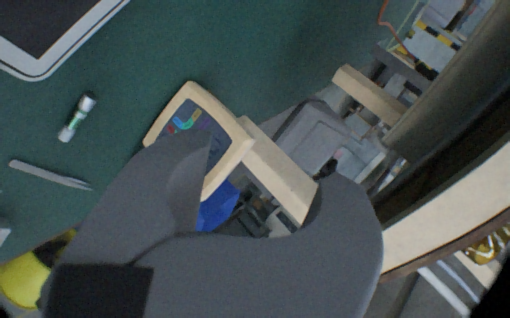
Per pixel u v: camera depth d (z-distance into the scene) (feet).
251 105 1.659
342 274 0.215
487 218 0.697
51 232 1.113
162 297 0.172
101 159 1.034
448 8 3.716
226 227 14.973
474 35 1.049
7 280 3.747
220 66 1.159
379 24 2.289
